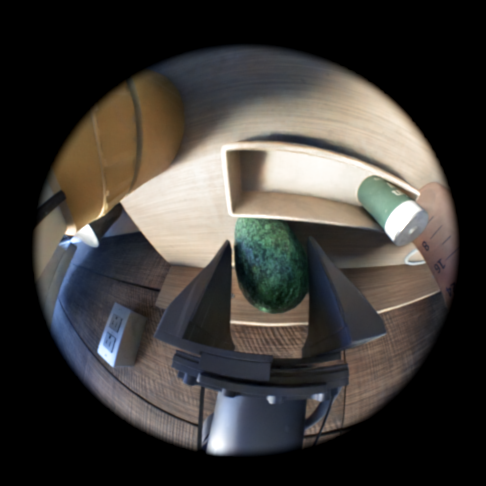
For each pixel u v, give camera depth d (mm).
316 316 73
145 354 137
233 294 183
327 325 55
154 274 255
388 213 52
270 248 85
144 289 229
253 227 90
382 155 53
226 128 65
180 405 85
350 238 134
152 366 124
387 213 53
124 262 297
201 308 62
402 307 124
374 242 131
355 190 84
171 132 52
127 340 127
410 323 98
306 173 84
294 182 92
